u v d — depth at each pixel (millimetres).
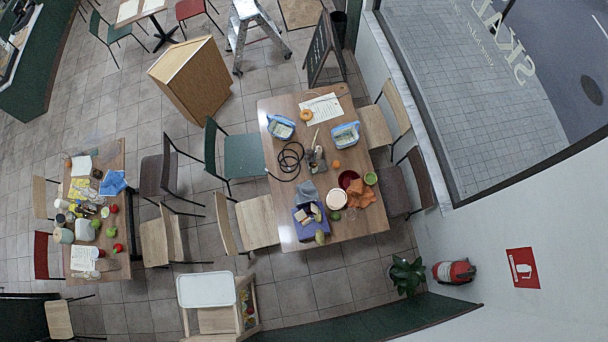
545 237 939
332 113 2142
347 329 1881
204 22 3491
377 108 2473
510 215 1170
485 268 1444
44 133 3123
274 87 3105
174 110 3079
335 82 3096
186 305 1761
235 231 2652
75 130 3093
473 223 1525
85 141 3031
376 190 1956
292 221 1915
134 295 2478
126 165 2902
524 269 1089
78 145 3021
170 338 2350
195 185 2801
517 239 1133
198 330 2376
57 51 3456
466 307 1547
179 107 2701
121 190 2025
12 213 2781
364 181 1910
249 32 3381
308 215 1753
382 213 1908
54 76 3398
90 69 3398
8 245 2641
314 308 2420
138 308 2438
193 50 2253
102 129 3066
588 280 694
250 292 2478
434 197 2011
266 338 2081
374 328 1737
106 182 2003
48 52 3227
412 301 2196
